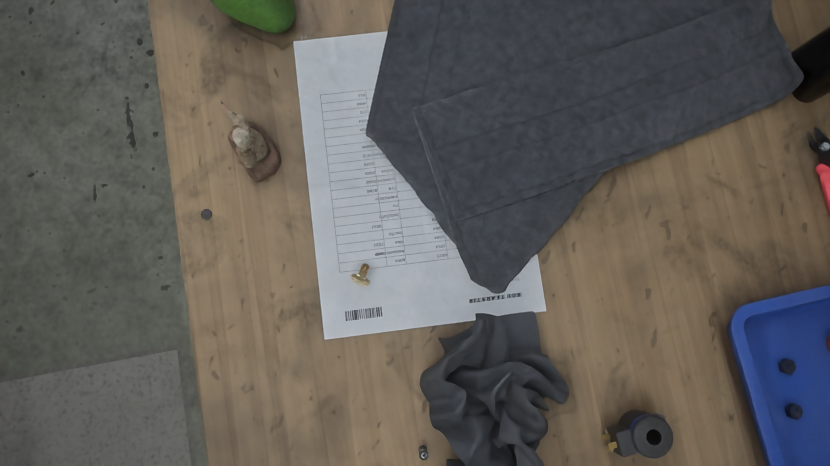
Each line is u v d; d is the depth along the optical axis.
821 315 0.549
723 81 0.578
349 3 0.589
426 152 0.554
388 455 0.526
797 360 0.542
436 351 0.540
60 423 1.379
